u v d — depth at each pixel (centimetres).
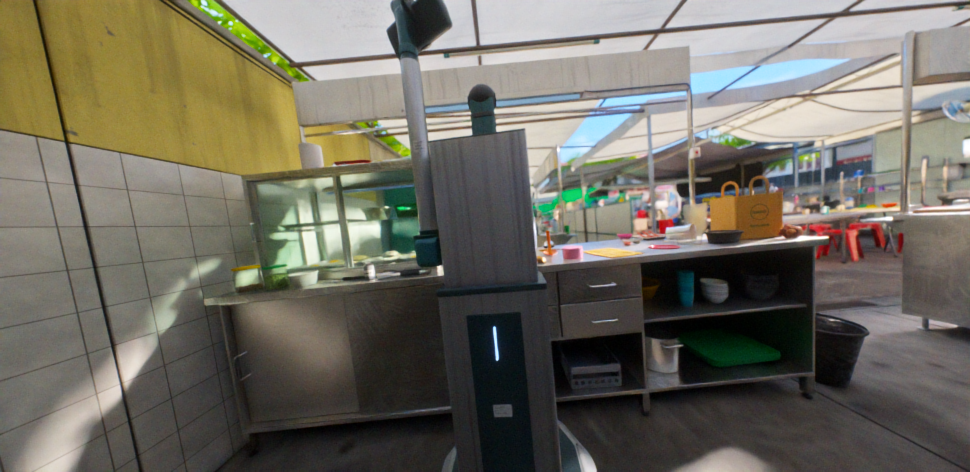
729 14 151.9
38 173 67.5
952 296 137.4
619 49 175.3
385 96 150.2
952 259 136.3
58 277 69.0
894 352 132.0
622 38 164.8
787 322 113.6
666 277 165.3
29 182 66.1
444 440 104.3
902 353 130.7
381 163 111.4
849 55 190.6
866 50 189.7
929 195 402.9
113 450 75.5
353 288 97.3
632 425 102.7
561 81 151.0
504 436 51.4
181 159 99.0
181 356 93.2
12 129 64.4
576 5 135.2
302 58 155.6
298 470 97.0
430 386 104.6
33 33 68.8
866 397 105.3
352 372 106.1
